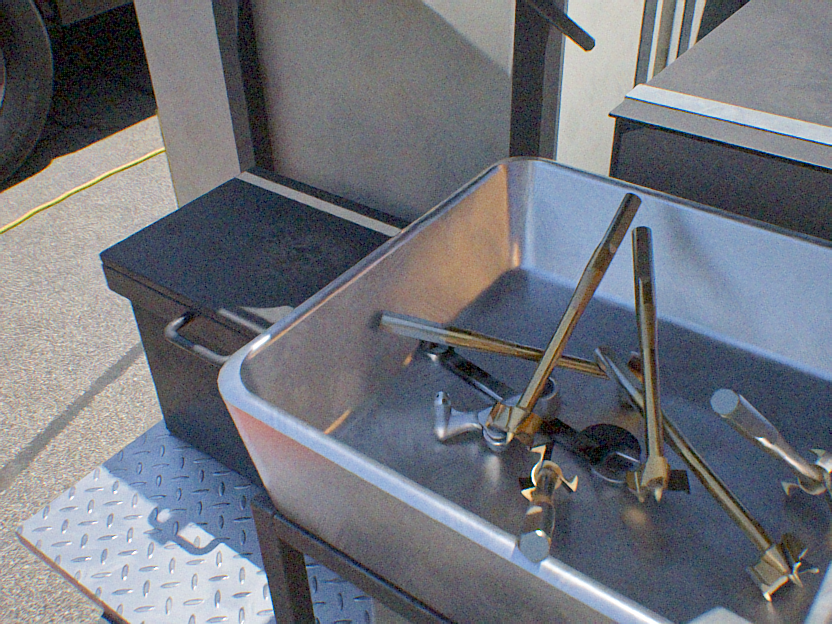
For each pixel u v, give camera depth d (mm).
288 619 578
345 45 877
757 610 435
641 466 484
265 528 524
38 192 2489
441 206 589
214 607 806
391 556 441
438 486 507
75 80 3148
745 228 561
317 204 904
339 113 932
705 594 444
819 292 549
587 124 908
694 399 558
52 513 902
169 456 961
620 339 608
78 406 1766
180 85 1078
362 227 865
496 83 789
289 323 493
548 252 662
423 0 791
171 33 1036
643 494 487
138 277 818
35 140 2526
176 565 845
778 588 445
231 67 941
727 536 472
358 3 839
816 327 559
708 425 539
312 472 436
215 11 910
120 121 2854
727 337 599
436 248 590
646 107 740
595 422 544
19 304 2055
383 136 910
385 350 571
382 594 474
